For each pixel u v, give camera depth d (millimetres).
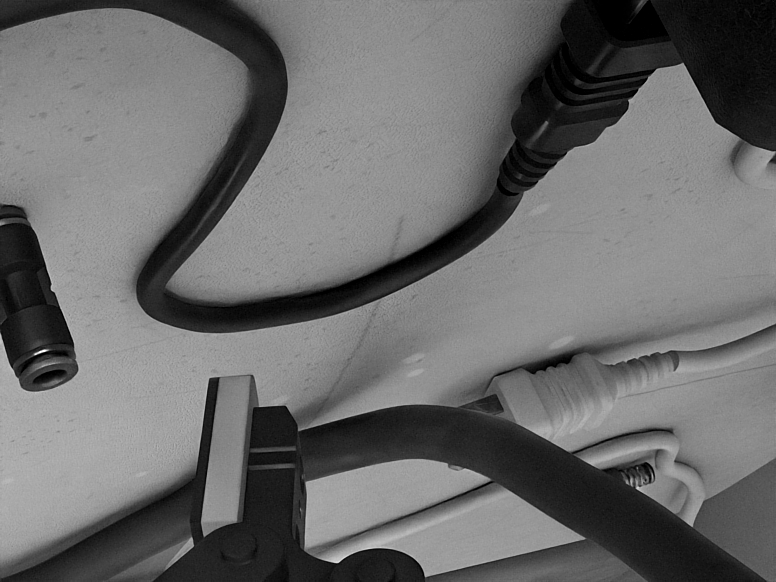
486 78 307
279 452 231
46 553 502
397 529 602
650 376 485
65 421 402
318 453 446
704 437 640
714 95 219
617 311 461
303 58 279
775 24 206
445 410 401
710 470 702
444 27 285
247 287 361
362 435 435
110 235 317
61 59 256
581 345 479
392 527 602
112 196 302
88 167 290
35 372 281
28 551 494
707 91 221
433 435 399
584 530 344
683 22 221
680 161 374
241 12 260
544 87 305
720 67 215
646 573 327
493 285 410
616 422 575
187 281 348
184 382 403
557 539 736
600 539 340
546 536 722
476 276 400
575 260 412
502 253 392
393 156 325
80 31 250
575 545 813
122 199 305
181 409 421
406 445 414
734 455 689
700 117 355
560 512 349
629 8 281
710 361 491
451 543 673
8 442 403
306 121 300
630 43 282
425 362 448
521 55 303
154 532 478
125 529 482
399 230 359
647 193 386
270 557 206
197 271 345
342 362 427
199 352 388
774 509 851
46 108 267
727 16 213
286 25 268
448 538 663
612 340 485
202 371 400
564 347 476
